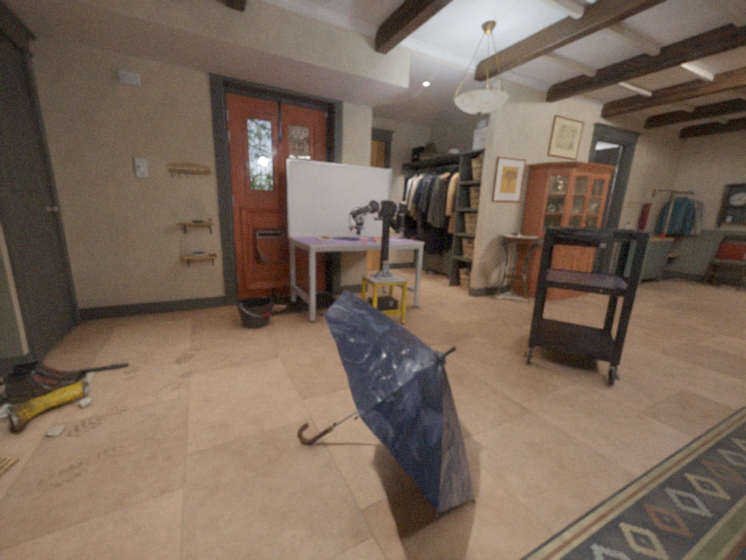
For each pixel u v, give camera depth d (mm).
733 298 4900
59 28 2485
